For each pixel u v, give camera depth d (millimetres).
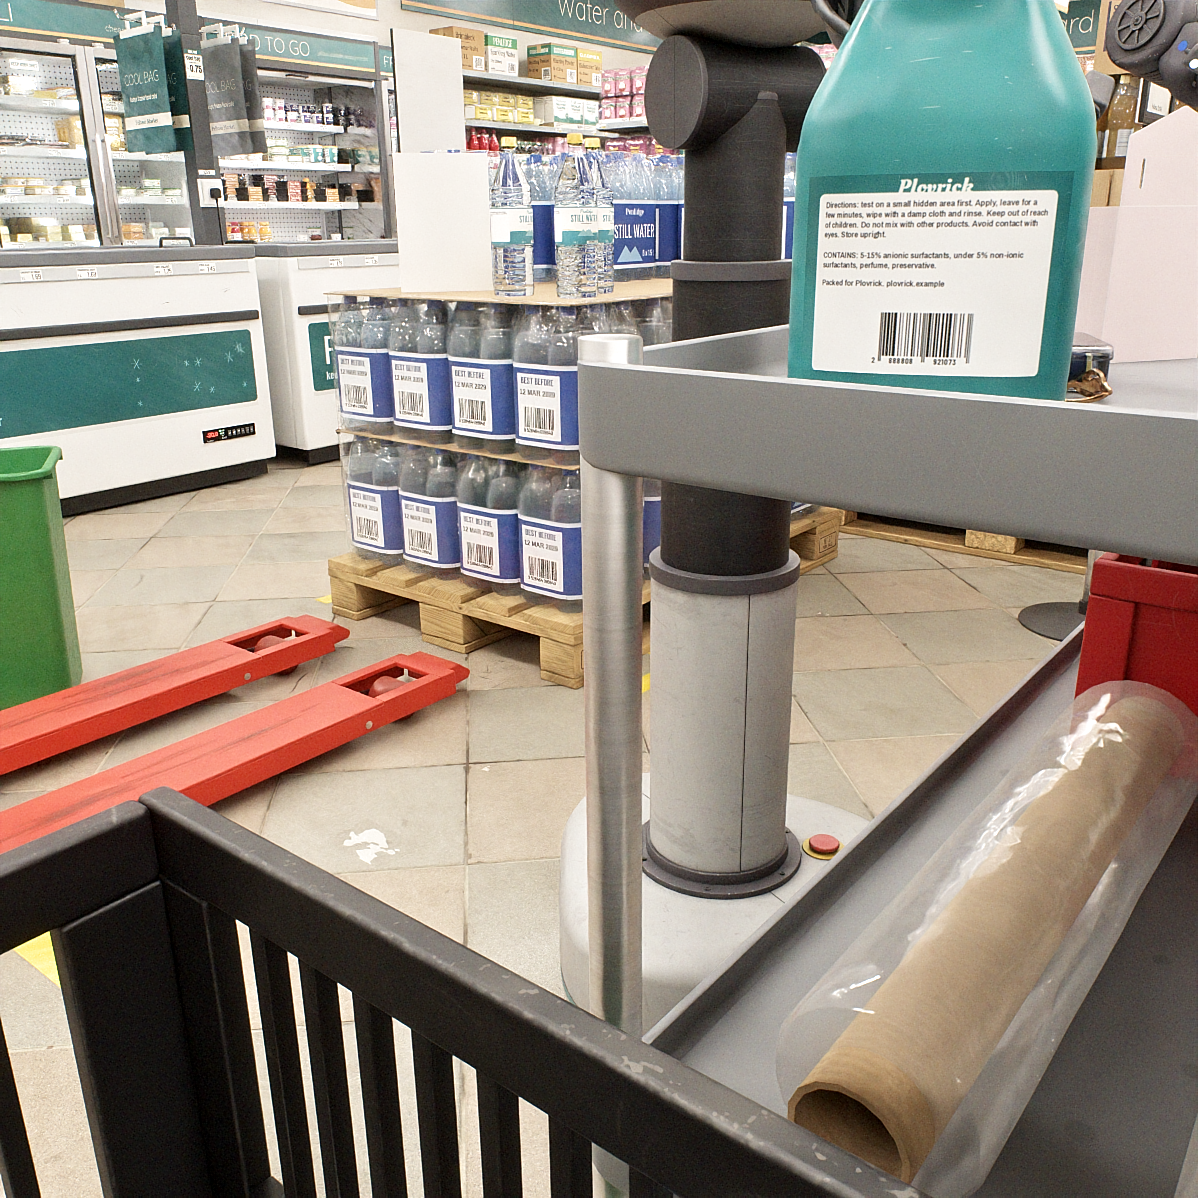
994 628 2617
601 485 426
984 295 390
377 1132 326
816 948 675
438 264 2501
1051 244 383
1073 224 384
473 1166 1141
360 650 2524
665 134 964
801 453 363
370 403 2526
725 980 626
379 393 2511
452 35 7990
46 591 2123
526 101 8863
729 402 375
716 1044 598
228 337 3999
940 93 376
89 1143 1175
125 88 4042
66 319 3533
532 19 9046
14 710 2027
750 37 924
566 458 2288
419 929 295
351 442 4573
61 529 2267
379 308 4504
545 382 2176
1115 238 541
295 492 4021
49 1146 1172
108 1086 367
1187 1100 556
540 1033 260
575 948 1103
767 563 1064
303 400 4311
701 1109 234
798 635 2586
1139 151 530
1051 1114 549
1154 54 762
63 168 6272
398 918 299
